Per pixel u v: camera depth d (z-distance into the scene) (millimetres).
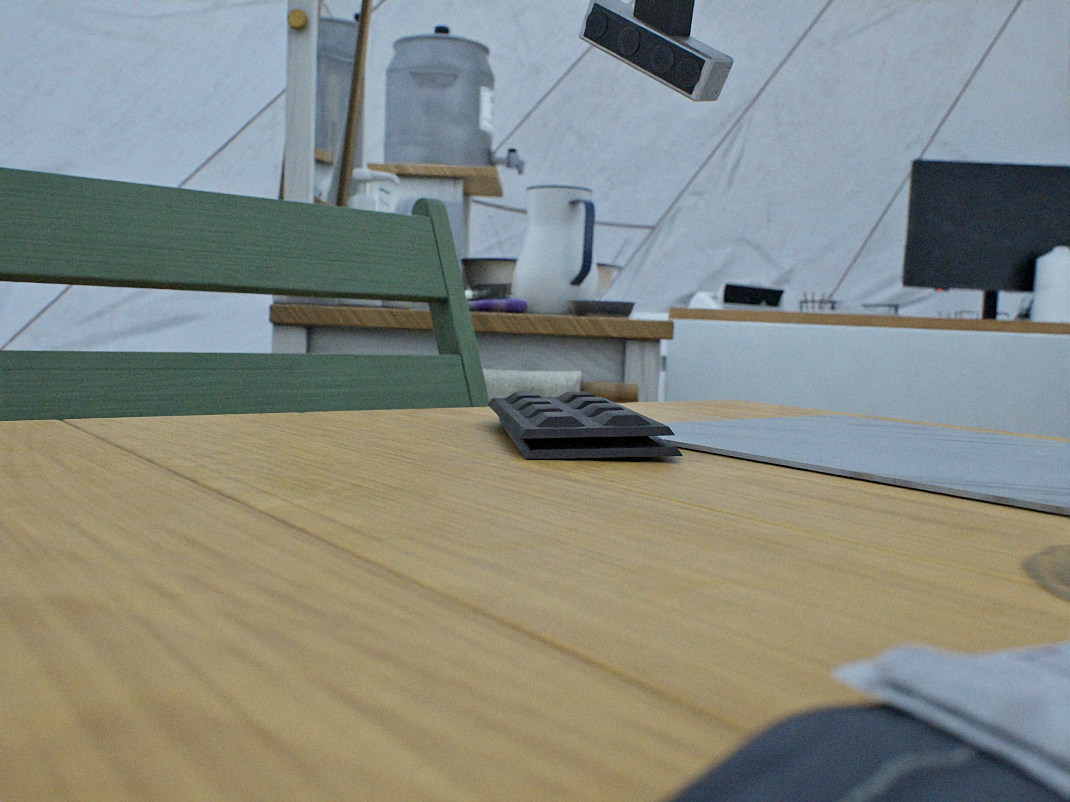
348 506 275
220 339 2629
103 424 436
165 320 2348
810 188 3378
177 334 2454
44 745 120
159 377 667
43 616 169
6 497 268
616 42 552
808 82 2980
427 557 221
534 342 1097
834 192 3427
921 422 614
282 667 150
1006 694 107
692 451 427
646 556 231
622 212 3198
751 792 98
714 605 193
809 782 98
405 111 1617
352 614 177
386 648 160
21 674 143
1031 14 2931
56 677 142
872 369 1553
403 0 1860
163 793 110
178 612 174
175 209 717
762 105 3027
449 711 136
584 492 314
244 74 1662
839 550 246
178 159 1792
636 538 250
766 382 1578
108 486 290
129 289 2141
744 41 2718
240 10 1449
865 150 3282
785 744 108
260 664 151
